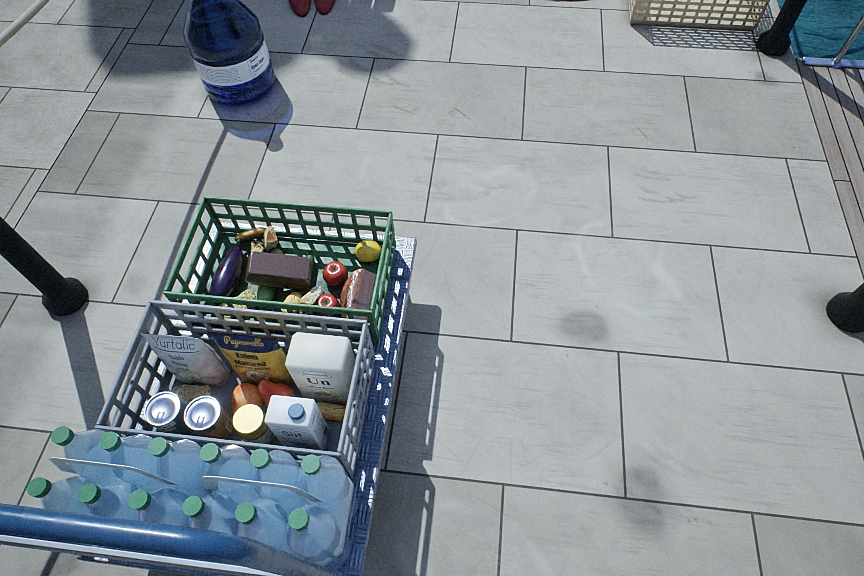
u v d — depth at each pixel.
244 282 1.584
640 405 1.590
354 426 1.289
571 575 1.378
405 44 2.414
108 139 2.163
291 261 1.486
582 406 1.592
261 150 2.117
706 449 1.524
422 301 1.775
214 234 1.685
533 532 1.429
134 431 1.179
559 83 2.270
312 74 2.329
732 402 1.589
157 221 1.957
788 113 2.158
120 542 0.536
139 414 1.331
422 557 1.405
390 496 1.480
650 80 2.268
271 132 2.164
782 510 1.443
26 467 1.538
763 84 2.243
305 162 2.082
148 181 2.051
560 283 1.797
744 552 1.396
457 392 1.621
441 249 1.873
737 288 1.775
